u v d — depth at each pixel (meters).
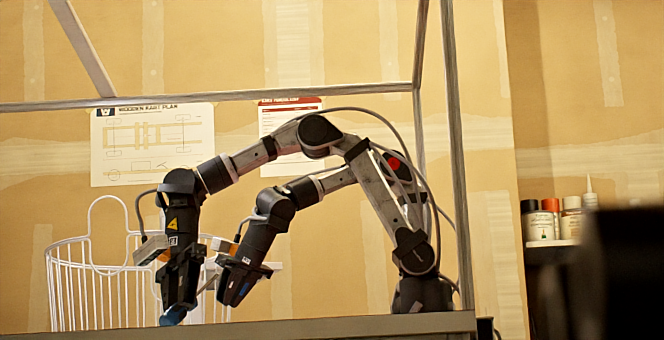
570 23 6.143
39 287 5.452
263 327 2.436
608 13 6.150
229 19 5.709
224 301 3.298
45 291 5.447
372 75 5.635
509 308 5.387
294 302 5.413
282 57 5.663
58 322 5.415
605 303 0.267
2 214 5.528
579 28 6.136
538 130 6.025
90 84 5.654
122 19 5.721
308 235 5.477
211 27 5.703
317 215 5.496
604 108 6.043
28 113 5.630
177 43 5.689
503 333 5.363
